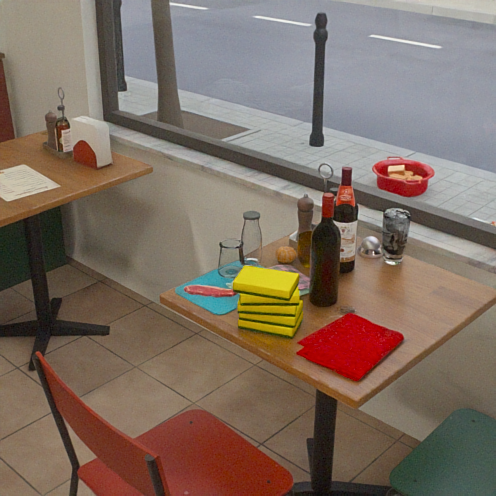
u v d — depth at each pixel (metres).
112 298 3.544
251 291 1.838
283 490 1.819
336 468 2.535
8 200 2.652
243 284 1.836
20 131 3.866
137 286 3.571
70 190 2.734
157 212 3.279
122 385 2.949
